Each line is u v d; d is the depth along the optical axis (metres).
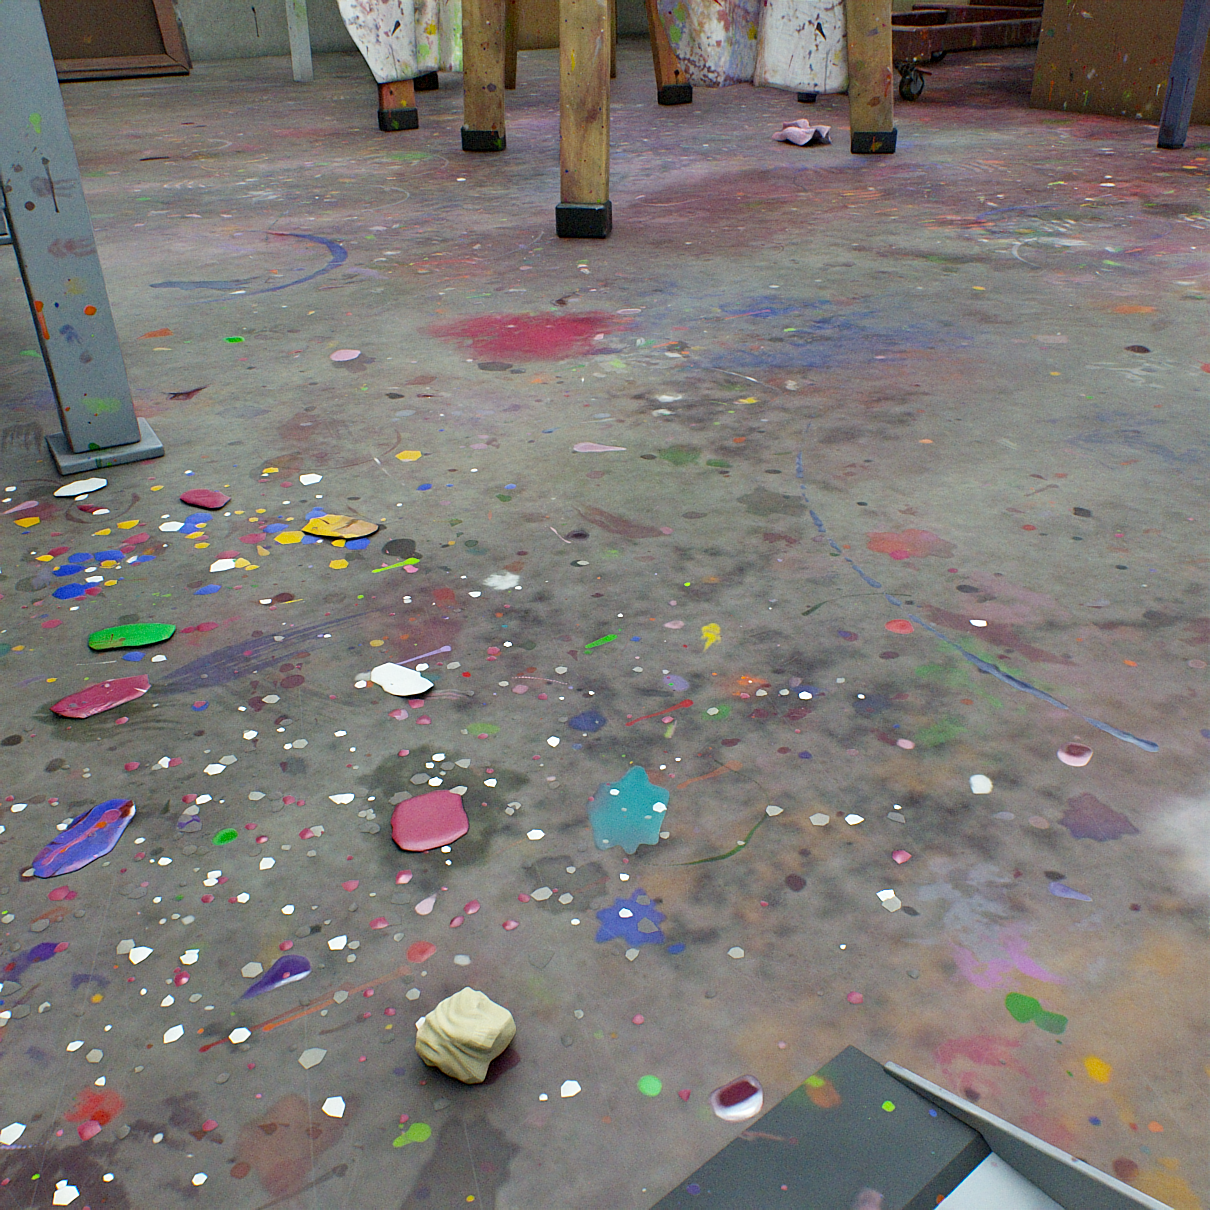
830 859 0.395
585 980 0.352
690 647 0.516
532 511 0.645
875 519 0.625
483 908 0.379
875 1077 0.317
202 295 1.069
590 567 0.585
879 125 1.649
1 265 1.187
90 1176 0.300
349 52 3.527
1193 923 0.367
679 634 0.526
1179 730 0.454
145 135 2.013
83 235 0.664
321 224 1.334
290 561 0.598
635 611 0.545
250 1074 0.325
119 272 1.152
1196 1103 0.311
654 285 1.064
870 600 0.549
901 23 2.652
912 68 2.144
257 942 0.369
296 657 0.517
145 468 0.712
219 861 0.402
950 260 1.117
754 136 1.849
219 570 0.591
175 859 0.403
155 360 0.901
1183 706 0.468
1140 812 0.413
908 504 0.641
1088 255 1.119
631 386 0.823
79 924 0.378
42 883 0.395
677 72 2.226
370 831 0.413
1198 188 1.385
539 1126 0.309
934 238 1.199
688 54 1.646
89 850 0.407
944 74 2.572
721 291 1.040
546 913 0.376
